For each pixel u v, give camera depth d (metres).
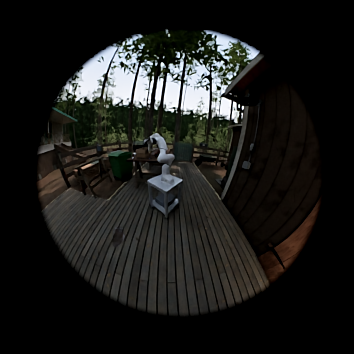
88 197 1.068
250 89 0.646
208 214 1.268
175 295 0.233
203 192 1.900
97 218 0.793
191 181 2.379
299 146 0.254
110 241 0.590
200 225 1.055
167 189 0.928
